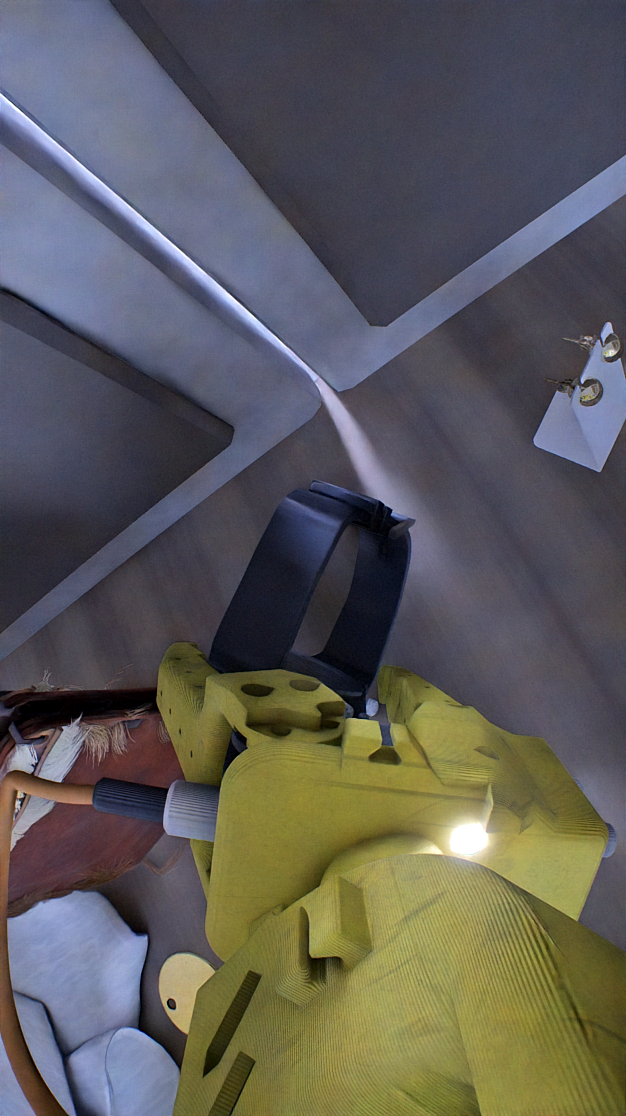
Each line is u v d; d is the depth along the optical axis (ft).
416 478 0.729
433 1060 0.166
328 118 0.405
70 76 0.340
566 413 0.653
